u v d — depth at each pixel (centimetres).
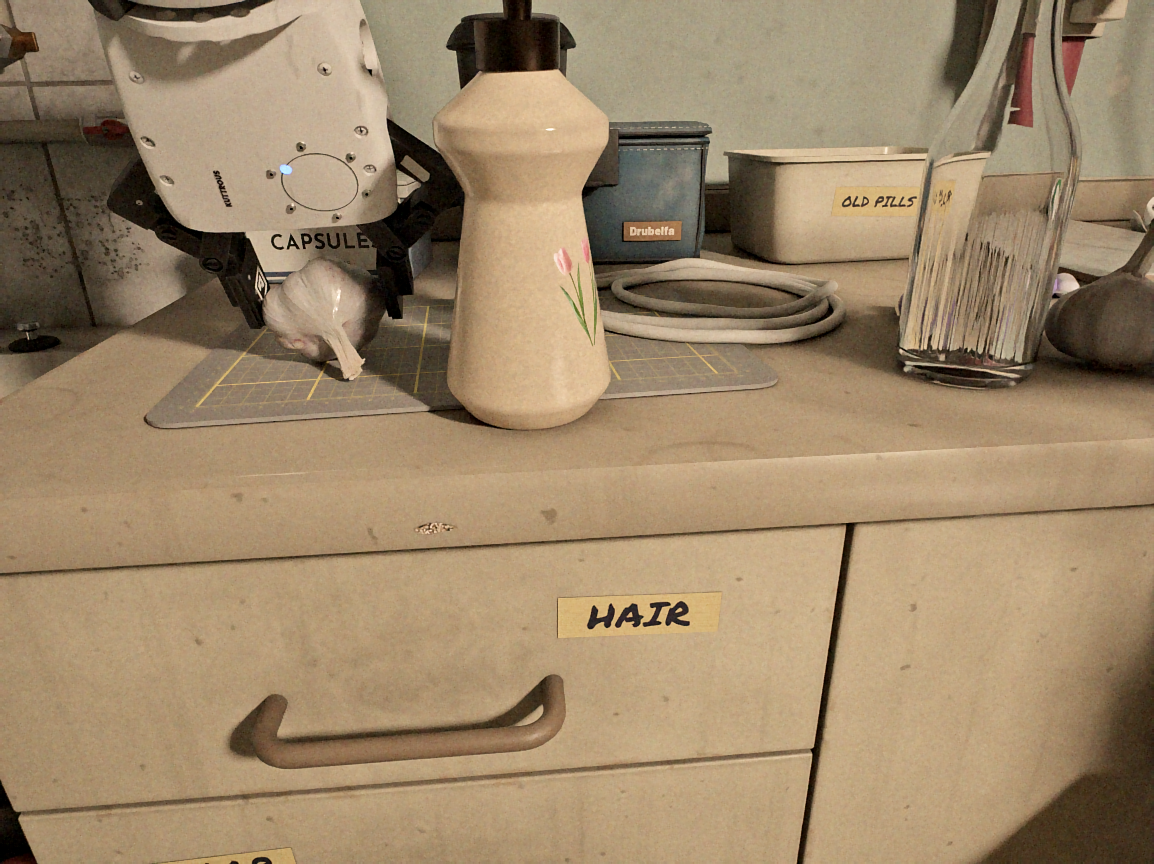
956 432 31.0
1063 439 30.7
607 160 62.1
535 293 29.1
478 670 34.7
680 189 63.8
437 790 37.4
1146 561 35.6
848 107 81.1
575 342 30.4
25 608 31.4
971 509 31.3
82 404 36.0
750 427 31.9
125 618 32.0
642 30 76.5
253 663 33.5
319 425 33.0
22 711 33.4
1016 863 43.7
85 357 43.3
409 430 32.3
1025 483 30.9
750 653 35.7
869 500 30.5
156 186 31.1
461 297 30.5
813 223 63.4
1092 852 43.9
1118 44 80.9
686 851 40.8
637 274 59.3
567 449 30.1
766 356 41.1
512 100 26.1
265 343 44.2
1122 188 85.6
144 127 28.7
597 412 33.8
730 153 69.4
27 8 70.4
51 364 73.0
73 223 78.2
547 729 32.2
